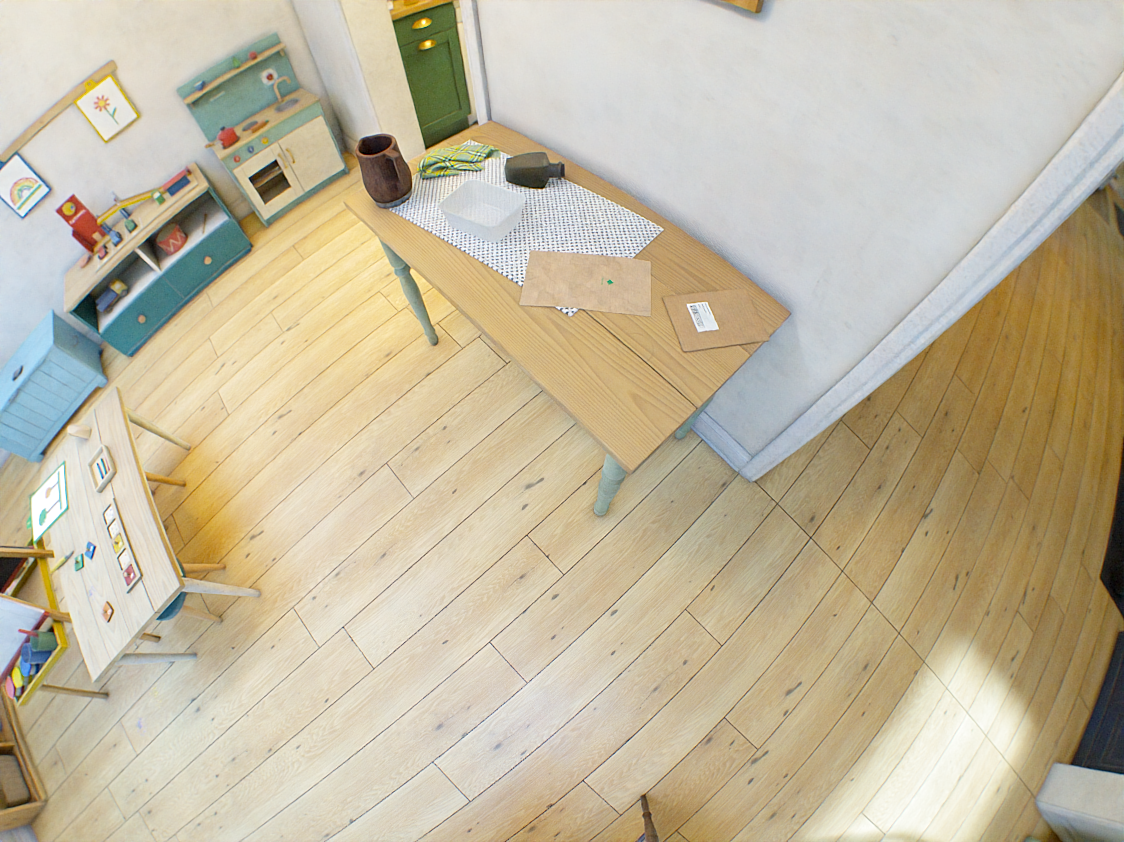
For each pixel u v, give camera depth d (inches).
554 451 64.10
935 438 64.33
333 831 44.76
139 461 46.50
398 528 60.34
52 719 45.39
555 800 47.54
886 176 21.21
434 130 86.60
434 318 72.59
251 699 51.04
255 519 60.62
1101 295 82.49
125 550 38.97
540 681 53.27
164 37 43.16
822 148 23.37
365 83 62.11
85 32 31.13
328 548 59.25
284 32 59.52
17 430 55.60
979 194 16.92
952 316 23.15
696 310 35.51
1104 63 6.63
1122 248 96.52
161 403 68.43
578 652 54.56
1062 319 76.68
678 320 35.13
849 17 15.26
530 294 36.08
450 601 56.91
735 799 46.71
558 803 47.39
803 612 55.43
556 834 45.77
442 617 56.17
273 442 65.11
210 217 72.65
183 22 43.58
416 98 76.91
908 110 16.99
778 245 32.63
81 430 43.19
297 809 45.56
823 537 59.05
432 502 61.63
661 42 25.42
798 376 41.44
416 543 59.62
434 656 54.34
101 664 34.09
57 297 59.52
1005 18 9.12
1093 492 59.45
